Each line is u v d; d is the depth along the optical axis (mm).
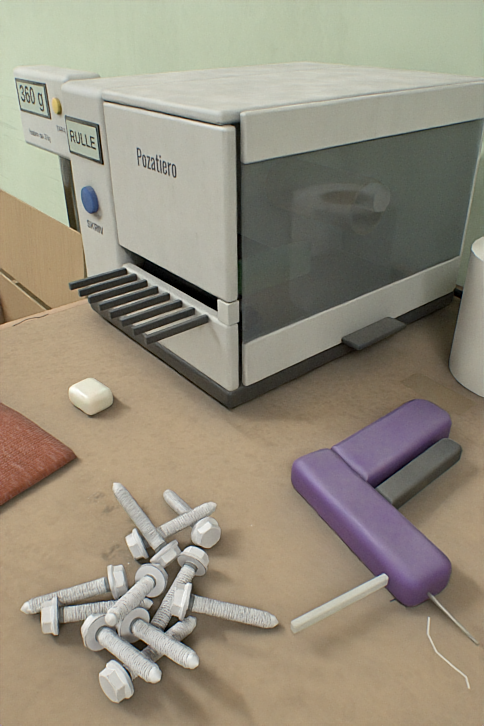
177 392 467
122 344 532
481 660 275
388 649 280
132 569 321
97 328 559
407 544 304
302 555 329
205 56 848
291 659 276
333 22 661
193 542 329
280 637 286
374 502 330
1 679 268
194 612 298
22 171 1561
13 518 353
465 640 283
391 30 610
